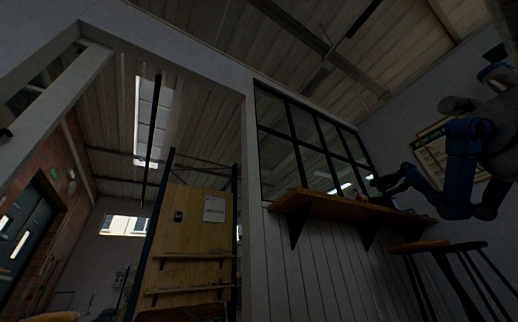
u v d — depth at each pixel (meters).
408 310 1.357
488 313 1.437
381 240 1.642
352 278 1.234
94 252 5.737
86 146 4.378
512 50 0.299
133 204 6.936
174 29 1.654
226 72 1.735
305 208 1.075
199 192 2.375
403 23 2.782
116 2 1.430
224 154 5.116
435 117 2.034
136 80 3.247
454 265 1.651
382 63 3.316
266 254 1.003
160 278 1.734
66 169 3.908
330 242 1.301
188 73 1.491
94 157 4.798
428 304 1.092
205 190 2.433
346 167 6.706
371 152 2.582
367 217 1.424
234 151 5.095
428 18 2.753
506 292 1.390
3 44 0.857
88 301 5.174
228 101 3.692
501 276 1.199
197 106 3.775
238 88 1.701
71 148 3.776
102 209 6.377
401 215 1.452
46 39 0.979
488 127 0.907
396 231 1.863
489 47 1.791
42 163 3.100
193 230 2.102
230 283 2.020
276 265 1.000
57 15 1.091
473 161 0.937
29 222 3.533
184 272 1.855
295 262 1.070
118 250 6.051
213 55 1.771
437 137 1.963
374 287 1.298
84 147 4.372
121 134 4.205
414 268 1.176
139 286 1.642
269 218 1.135
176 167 5.518
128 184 6.119
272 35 2.811
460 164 0.950
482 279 1.162
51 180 3.483
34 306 4.140
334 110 4.145
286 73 3.333
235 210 2.526
